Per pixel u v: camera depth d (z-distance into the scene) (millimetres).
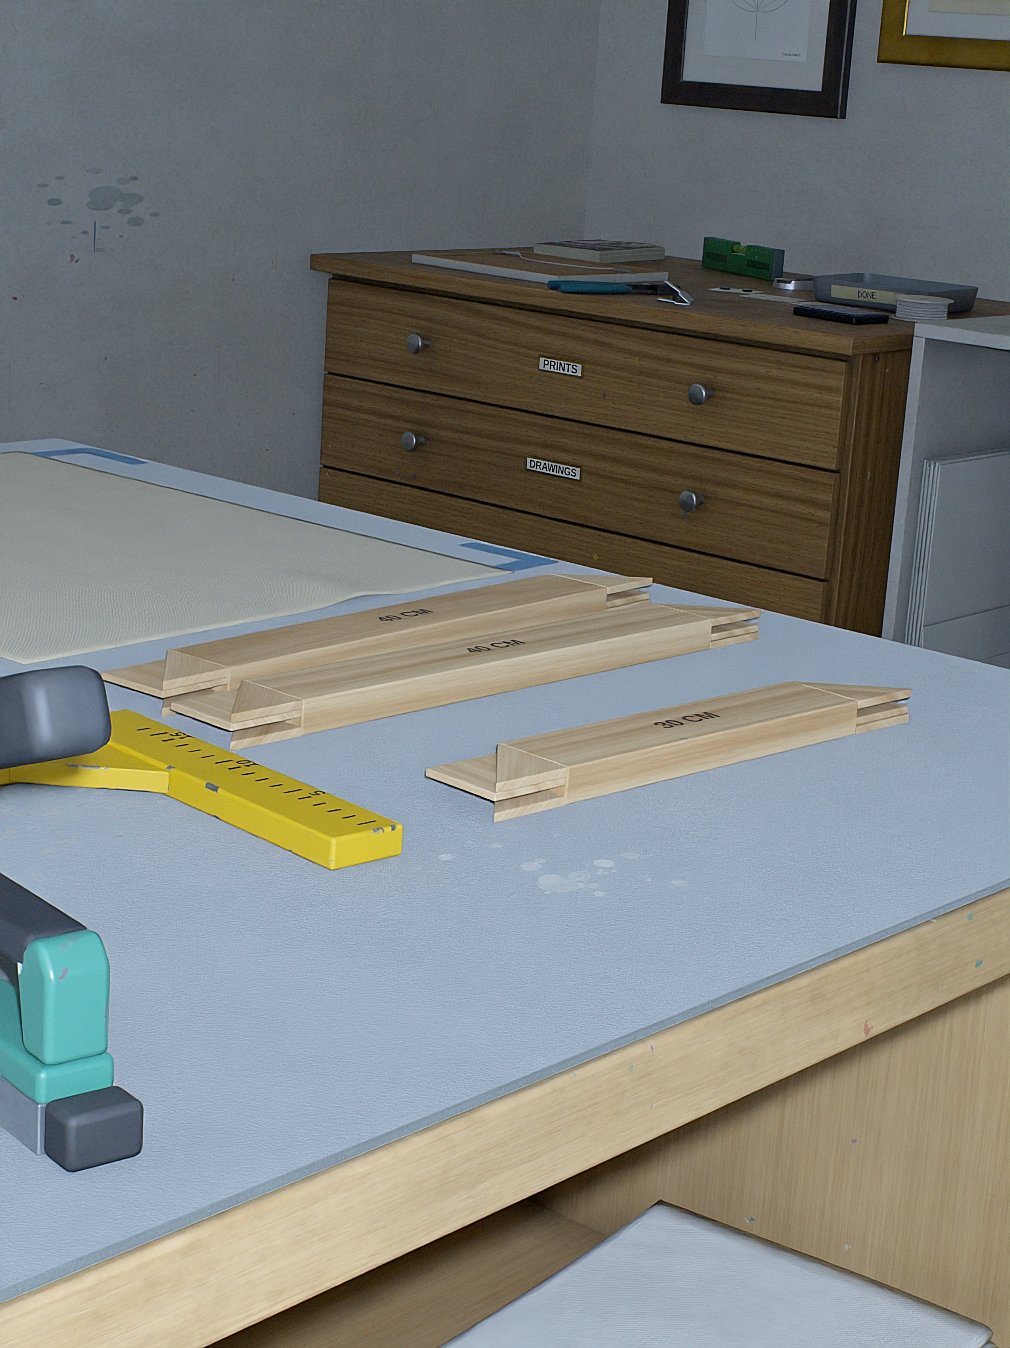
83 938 728
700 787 1135
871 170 3906
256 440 3825
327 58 3765
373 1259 762
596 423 3498
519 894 978
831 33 3897
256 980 873
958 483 3286
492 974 893
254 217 3723
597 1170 1604
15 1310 653
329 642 1280
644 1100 856
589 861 1022
